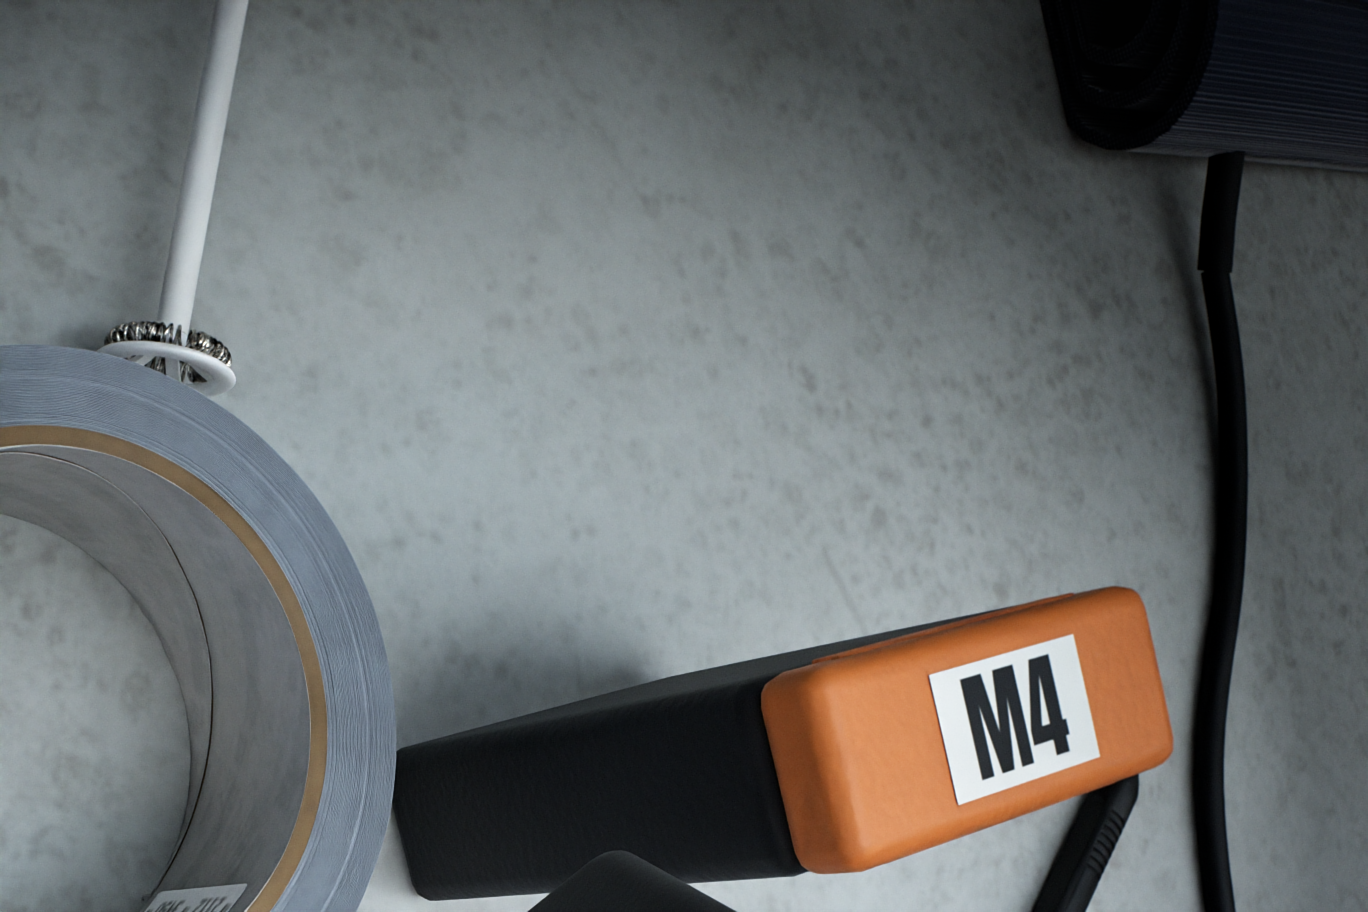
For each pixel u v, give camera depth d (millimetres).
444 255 384
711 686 292
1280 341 499
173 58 359
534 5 396
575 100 399
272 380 366
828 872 277
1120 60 447
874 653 275
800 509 421
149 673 354
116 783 351
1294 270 504
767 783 282
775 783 282
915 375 438
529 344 392
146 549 335
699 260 412
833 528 425
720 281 414
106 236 353
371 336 376
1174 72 437
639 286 404
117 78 354
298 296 369
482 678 384
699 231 412
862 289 432
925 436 438
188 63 361
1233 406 476
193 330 335
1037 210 459
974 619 289
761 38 422
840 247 430
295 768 320
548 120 396
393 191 379
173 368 348
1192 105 434
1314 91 448
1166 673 472
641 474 403
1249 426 491
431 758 356
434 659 380
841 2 434
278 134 369
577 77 400
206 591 332
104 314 352
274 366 367
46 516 339
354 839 320
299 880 316
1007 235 454
